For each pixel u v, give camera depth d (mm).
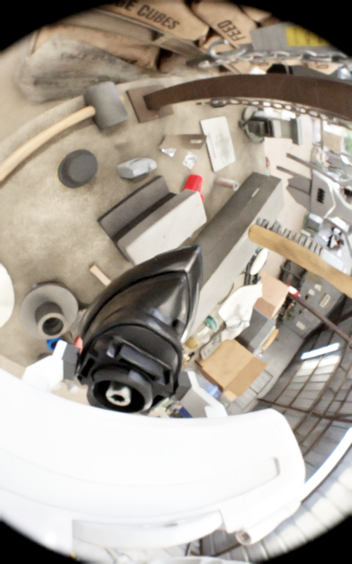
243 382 1197
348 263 4318
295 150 2429
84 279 424
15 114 316
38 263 320
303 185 173
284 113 908
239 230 551
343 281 194
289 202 3340
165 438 60
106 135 262
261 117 361
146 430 62
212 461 52
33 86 248
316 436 1888
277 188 552
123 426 60
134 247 333
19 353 363
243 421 80
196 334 1049
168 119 309
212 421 77
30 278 319
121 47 188
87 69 293
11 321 317
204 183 505
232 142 467
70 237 346
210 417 87
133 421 64
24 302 281
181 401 114
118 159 315
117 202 377
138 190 379
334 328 3174
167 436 62
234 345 1434
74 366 90
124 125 267
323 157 3204
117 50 198
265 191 558
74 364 89
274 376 6811
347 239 247
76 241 361
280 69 74
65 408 54
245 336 1490
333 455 937
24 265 296
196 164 446
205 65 135
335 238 4829
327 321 3347
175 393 111
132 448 50
